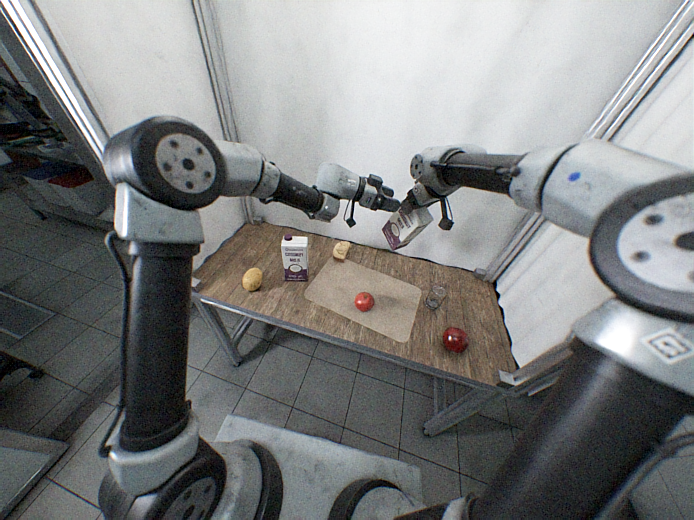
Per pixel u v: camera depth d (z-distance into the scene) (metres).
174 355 0.307
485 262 1.026
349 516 0.419
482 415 1.324
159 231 0.269
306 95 0.805
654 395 0.168
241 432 0.545
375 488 0.451
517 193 0.288
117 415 0.294
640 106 0.570
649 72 0.532
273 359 1.475
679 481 0.961
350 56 0.702
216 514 0.358
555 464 0.208
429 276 1.034
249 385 1.357
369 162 0.897
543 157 0.260
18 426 1.149
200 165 0.292
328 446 0.537
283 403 1.303
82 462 1.072
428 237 1.036
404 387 1.407
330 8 0.645
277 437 0.542
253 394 1.324
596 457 0.191
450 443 1.218
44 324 1.540
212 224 1.010
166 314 0.295
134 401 0.291
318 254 1.091
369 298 0.838
